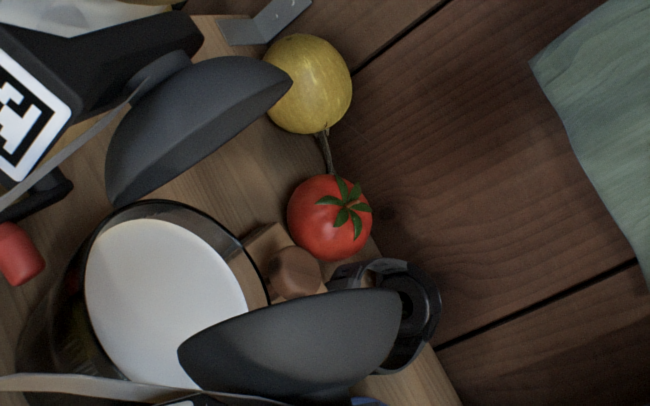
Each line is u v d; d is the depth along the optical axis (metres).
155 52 0.114
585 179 0.419
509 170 0.448
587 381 0.446
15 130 0.099
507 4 0.423
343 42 0.499
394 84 0.483
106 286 0.244
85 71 0.098
